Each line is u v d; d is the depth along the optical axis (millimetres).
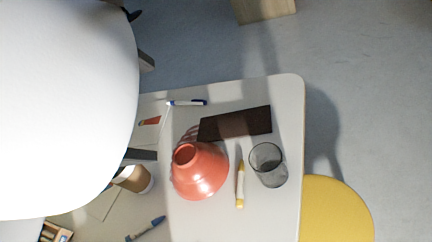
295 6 1708
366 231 448
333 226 481
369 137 868
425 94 869
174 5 2898
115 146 55
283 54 1397
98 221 451
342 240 456
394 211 678
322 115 1019
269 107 454
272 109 458
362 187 768
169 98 623
